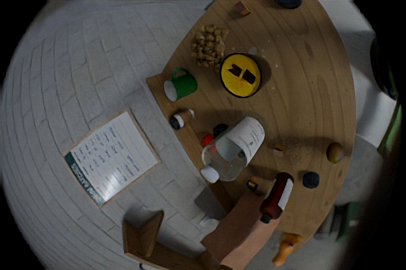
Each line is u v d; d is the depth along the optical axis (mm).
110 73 380
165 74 489
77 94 295
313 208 243
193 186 604
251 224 336
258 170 397
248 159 215
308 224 281
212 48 213
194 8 676
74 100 286
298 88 170
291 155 260
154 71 509
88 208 287
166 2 507
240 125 245
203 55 220
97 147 349
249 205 445
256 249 318
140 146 457
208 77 334
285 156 278
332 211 615
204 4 677
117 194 374
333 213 582
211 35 190
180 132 556
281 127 250
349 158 110
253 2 109
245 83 181
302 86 160
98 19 261
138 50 449
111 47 362
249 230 315
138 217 422
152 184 486
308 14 56
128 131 430
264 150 331
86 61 297
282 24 111
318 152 188
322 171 189
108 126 380
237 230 351
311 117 174
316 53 99
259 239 331
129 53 424
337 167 145
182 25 600
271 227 379
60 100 239
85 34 245
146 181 469
